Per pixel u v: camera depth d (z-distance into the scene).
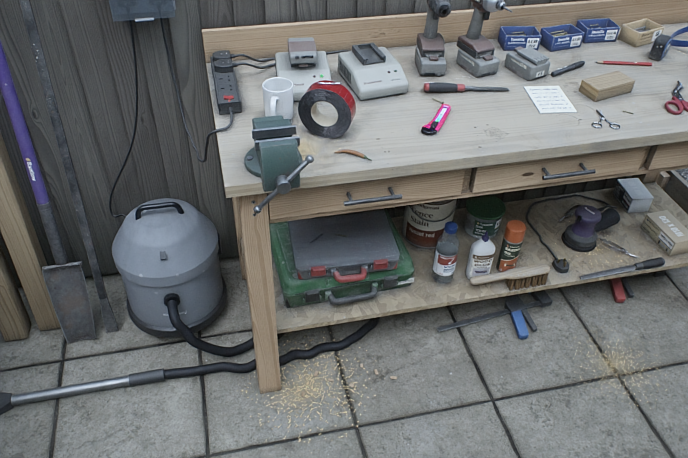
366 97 1.755
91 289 2.400
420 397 2.066
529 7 2.047
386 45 2.019
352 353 2.197
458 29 2.040
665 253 2.289
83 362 2.144
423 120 1.694
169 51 1.918
